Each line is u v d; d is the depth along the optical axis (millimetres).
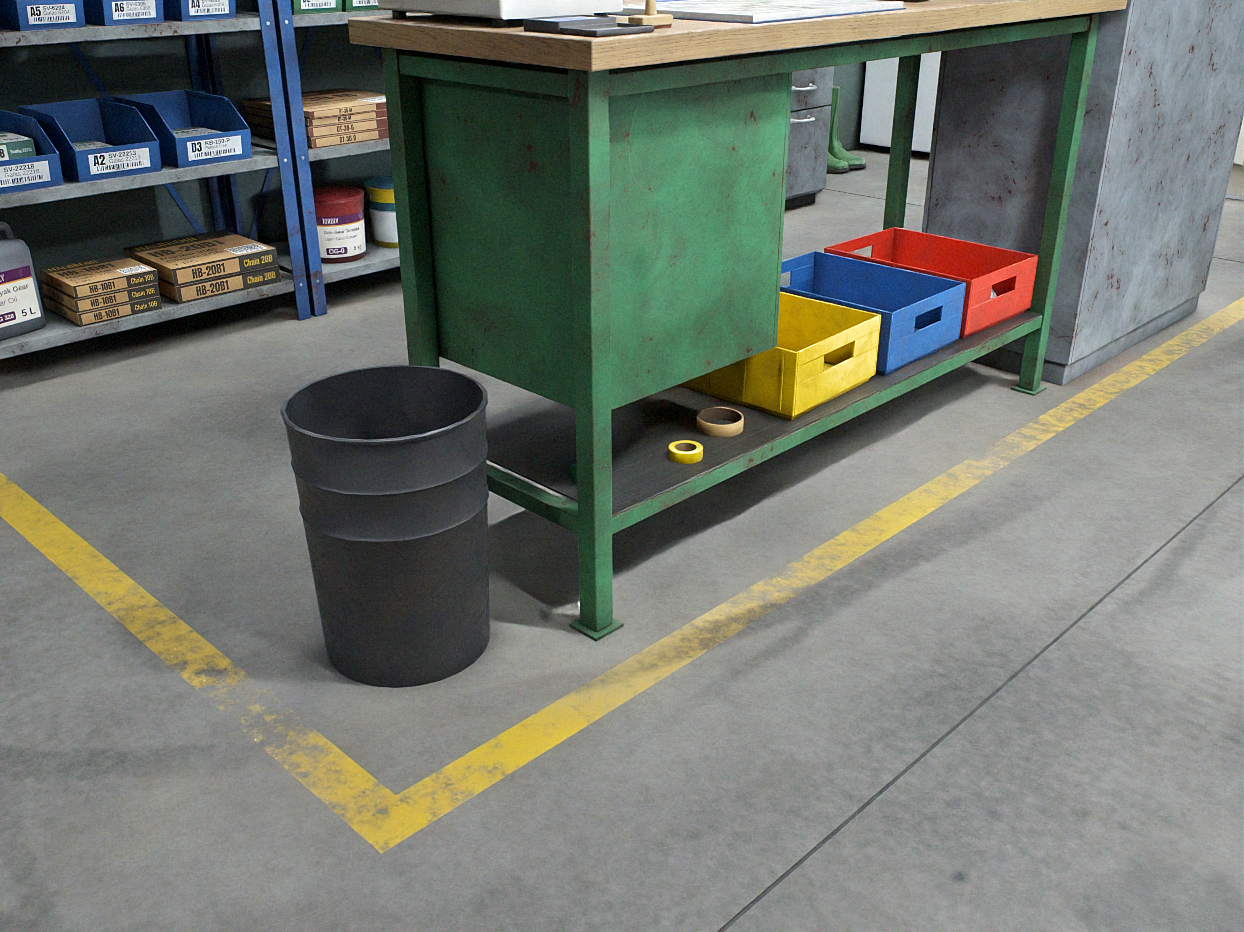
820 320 2396
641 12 1794
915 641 1863
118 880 1401
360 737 1646
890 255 2988
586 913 1353
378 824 1487
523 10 1609
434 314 1985
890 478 2410
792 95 4410
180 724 1674
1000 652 1835
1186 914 1349
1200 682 1761
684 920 1343
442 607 1717
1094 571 2063
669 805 1518
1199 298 3560
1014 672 1786
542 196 1709
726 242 1885
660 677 1775
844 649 1843
